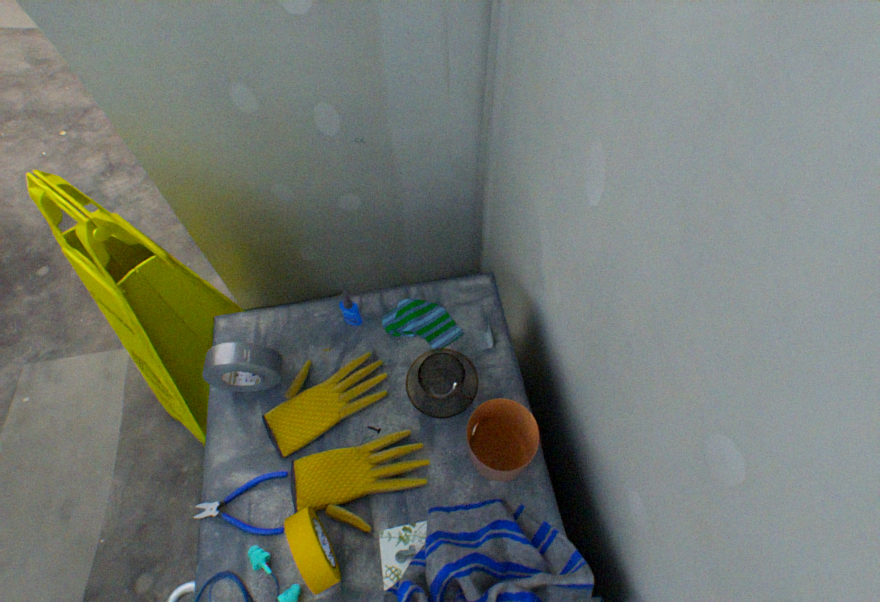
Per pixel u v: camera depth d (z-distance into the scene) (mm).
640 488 785
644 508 781
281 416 982
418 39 1196
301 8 1095
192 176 1407
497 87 1269
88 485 1647
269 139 1350
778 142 404
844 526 408
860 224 347
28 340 1916
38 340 1915
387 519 906
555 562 864
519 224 1262
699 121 498
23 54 2777
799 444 435
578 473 1106
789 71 385
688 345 582
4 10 2952
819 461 417
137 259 1318
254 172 1431
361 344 1082
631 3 588
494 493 925
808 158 379
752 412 489
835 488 407
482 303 1129
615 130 676
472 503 913
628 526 862
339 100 1290
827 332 387
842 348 376
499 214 1479
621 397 799
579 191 834
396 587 837
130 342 1319
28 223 2201
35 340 1916
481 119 1415
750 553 531
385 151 1448
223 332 1103
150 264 1109
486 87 1335
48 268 2081
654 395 686
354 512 913
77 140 2458
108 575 1519
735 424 519
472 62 1268
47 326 1945
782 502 469
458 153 1501
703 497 604
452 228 1779
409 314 1096
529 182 1116
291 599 824
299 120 1318
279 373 982
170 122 1262
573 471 1143
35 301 2002
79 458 1691
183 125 1274
